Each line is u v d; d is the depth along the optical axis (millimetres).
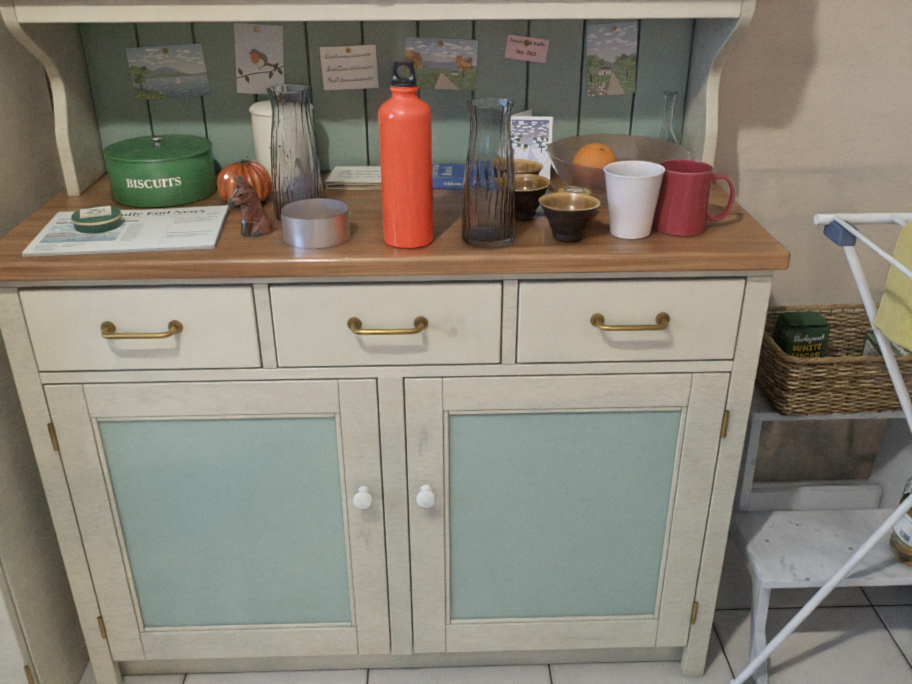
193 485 1432
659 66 1565
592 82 1573
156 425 1377
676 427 1409
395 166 1207
